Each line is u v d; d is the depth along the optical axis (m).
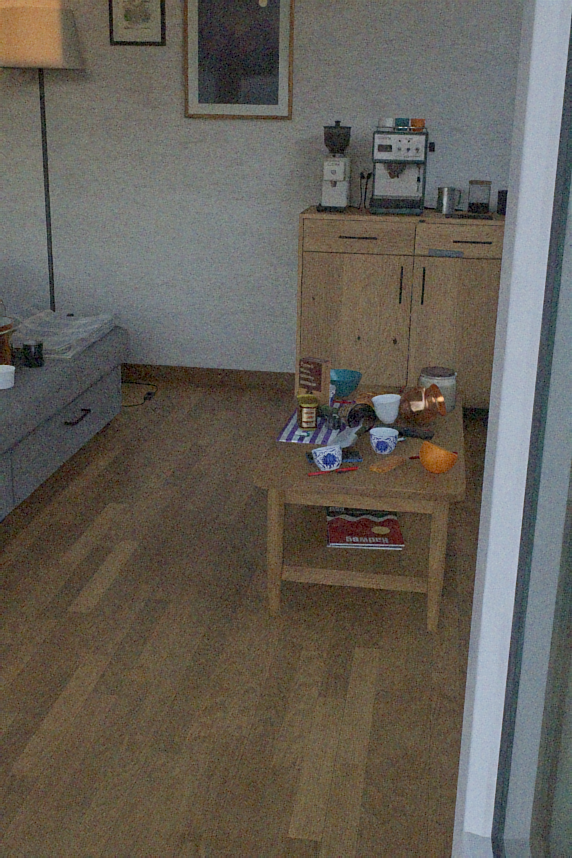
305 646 2.618
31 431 3.344
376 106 4.546
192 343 5.008
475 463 4.003
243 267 4.856
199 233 4.839
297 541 2.860
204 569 3.040
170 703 2.356
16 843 1.901
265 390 4.969
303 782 2.090
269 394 4.901
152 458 3.982
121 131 4.752
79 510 3.459
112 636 2.647
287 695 2.398
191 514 3.446
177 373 5.052
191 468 3.882
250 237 4.808
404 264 4.317
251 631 2.687
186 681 2.447
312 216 4.316
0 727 2.252
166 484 3.713
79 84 4.716
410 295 4.353
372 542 2.842
